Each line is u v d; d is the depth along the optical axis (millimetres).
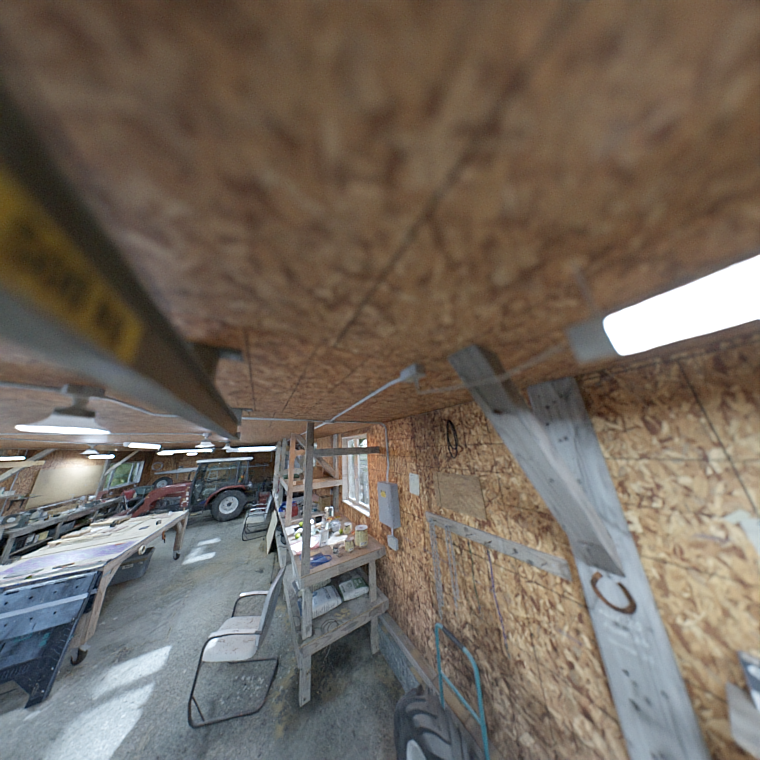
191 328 504
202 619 2586
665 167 240
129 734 1539
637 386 855
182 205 256
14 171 139
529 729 1066
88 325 205
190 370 486
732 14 154
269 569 3623
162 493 5893
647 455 818
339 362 741
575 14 151
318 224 284
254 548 4445
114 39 153
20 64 161
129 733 1544
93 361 205
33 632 1906
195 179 232
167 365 374
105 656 2158
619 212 287
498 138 211
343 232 296
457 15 150
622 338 287
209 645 1790
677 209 286
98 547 2758
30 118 122
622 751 807
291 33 154
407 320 511
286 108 187
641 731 743
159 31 151
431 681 1548
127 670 2005
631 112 198
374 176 237
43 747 1490
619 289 437
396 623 2064
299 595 2265
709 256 365
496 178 244
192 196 247
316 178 236
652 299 263
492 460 1361
